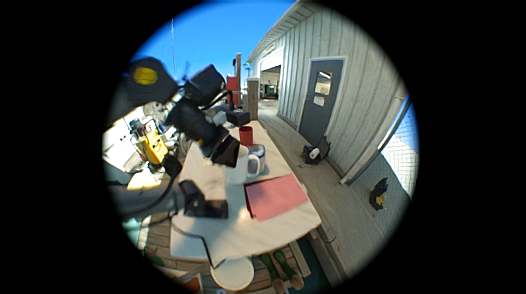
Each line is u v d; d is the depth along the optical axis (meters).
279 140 2.123
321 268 0.404
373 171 1.271
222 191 0.318
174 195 0.119
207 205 0.230
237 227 0.218
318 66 1.132
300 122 2.312
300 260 0.406
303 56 1.320
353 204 0.823
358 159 0.932
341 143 1.258
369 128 0.683
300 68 1.625
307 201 0.293
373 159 0.662
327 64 0.931
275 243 0.180
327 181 1.252
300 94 2.019
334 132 1.377
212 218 0.221
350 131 1.030
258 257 0.502
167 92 0.062
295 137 2.272
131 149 1.162
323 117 1.540
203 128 0.142
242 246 0.169
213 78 0.116
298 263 0.383
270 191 0.325
